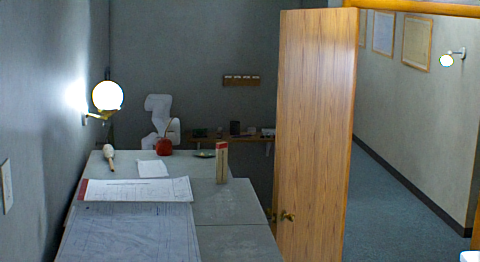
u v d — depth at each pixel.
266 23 4.493
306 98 3.232
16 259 1.509
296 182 3.288
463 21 5.193
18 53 1.561
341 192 3.889
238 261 1.869
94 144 3.434
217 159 2.548
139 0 4.342
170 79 4.510
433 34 5.821
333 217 3.841
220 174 2.570
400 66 6.691
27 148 1.677
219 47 4.495
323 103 3.429
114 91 2.851
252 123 4.667
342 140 3.761
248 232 2.091
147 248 1.935
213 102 4.591
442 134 5.654
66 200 2.378
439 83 5.710
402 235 5.276
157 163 2.833
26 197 1.653
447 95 5.543
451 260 4.777
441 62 5.659
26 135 1.665
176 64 4.488
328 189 3.692
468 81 5.130
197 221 2.179
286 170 3.162
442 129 5.653
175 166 2.816
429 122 5.946
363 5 3.617
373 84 7.584
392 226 5.475
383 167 7.230
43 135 1.917
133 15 4.363
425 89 6.035
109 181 2.566
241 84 4.567
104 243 1.958
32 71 1.743
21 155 1.600
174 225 2.126
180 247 1.951
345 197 4.057
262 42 4.524
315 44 3.226
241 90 4.594
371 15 7.613
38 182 1.827
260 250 1.951
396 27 6.785
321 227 3.697
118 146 4.586
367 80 7.810
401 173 6.674
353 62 3.723
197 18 4.424
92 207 2.227
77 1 2.682
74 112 2.631
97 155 2.947
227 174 2.723
